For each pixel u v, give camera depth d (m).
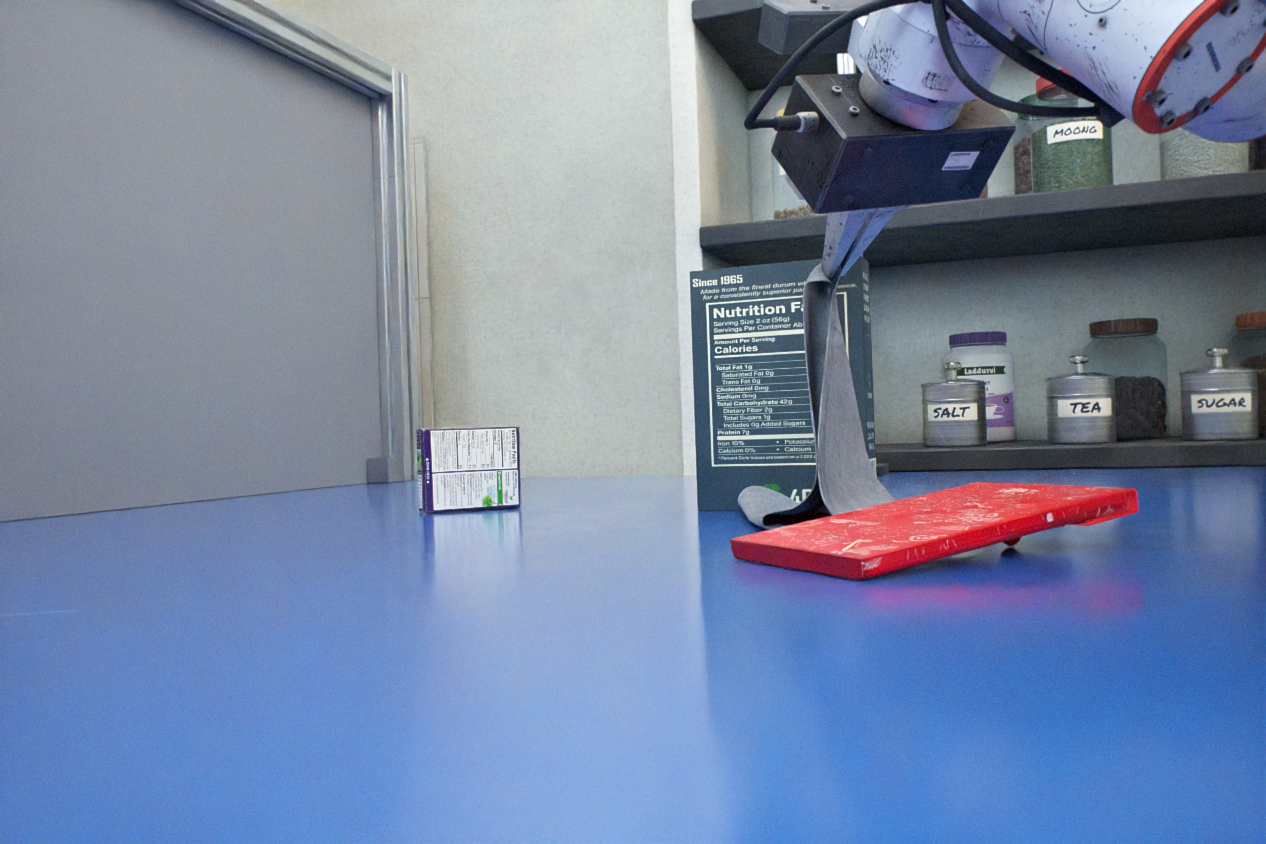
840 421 0.700
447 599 0.425
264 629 0.372
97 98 1.064
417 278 1.989
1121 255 1.573
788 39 0.620
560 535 0.665
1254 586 0.392
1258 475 1.012
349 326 1.451
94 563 0.596
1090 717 0.231
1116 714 0.233
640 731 0.232
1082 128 1.312
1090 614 0.348
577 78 1.881
